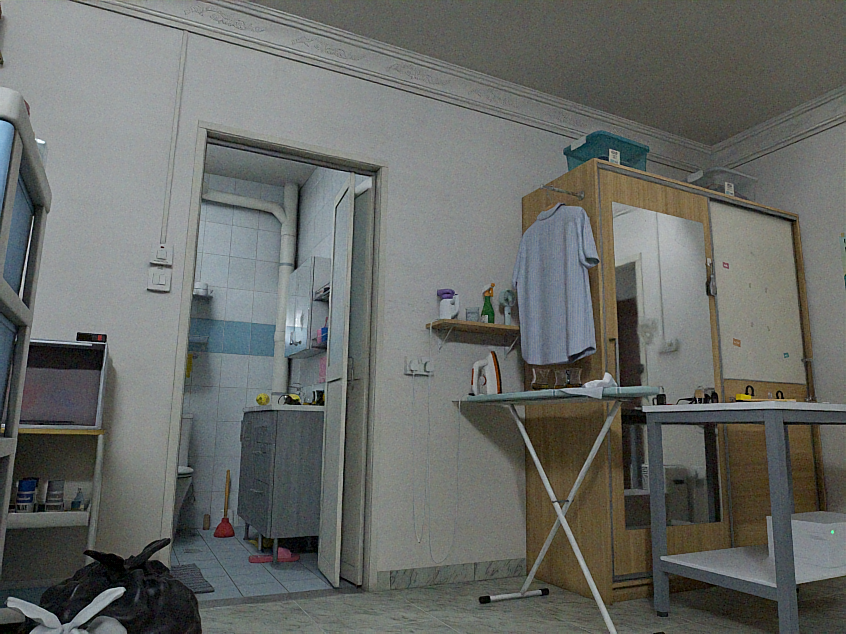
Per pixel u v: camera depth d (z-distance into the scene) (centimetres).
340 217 326.3
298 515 320.0
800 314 348.9
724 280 323.4
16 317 93.9
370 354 293.2
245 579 286.3
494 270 327.4
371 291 299.3
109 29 258.1
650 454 250.9
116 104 254.7
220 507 432.7
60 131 243.4
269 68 288.2
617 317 281.2
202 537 390.7
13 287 98.8
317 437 331.2
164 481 240.2
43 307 231.0
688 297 304.9
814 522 226.8
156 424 242.2
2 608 179.7
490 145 339.9
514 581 292.4
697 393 242.0
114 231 246.6
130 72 259.3
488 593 270.2
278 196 489.1
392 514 280.1
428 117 324.3
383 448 283.3
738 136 390.5
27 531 217.3
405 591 271.3
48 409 215.9
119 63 257.8
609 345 276.5
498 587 280.8
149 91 261.6
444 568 286.4
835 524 225.5
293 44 292.6
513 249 335.3
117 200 249.0
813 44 297.1
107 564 98.0
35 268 104.3
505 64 321.2
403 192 310.0
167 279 249.7
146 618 91.9
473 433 305.7
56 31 248.5
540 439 306.0
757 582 203.0
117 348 240.3
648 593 266.6
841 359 330.6
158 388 244.7
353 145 301.6
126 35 260.9
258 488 339.9
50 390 217.1
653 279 295.8
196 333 444.5
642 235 297.2
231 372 451.1
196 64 272.8
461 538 293.6
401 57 311.6
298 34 291.4
